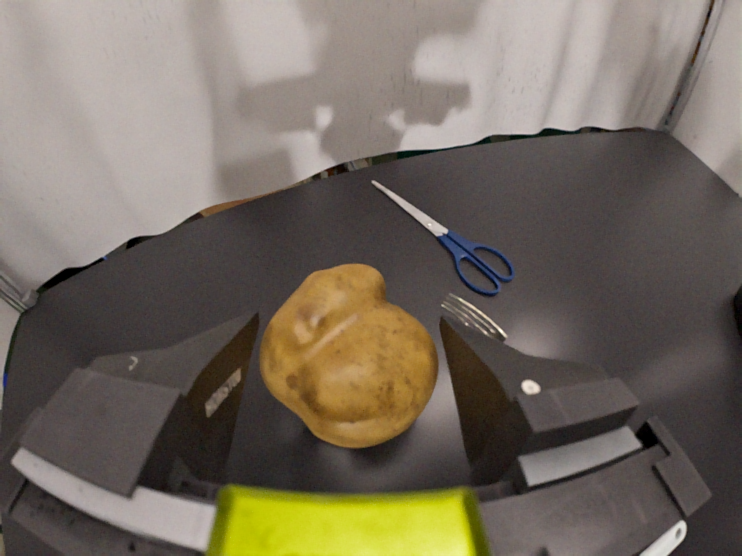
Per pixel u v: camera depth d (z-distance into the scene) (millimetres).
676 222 272
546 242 255
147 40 152
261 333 216
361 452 165
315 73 243
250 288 240
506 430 62
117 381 54
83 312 233
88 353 205
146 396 52
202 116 225
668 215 280
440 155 344
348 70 252
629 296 214
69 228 230
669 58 306
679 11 211
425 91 288
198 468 58
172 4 136
